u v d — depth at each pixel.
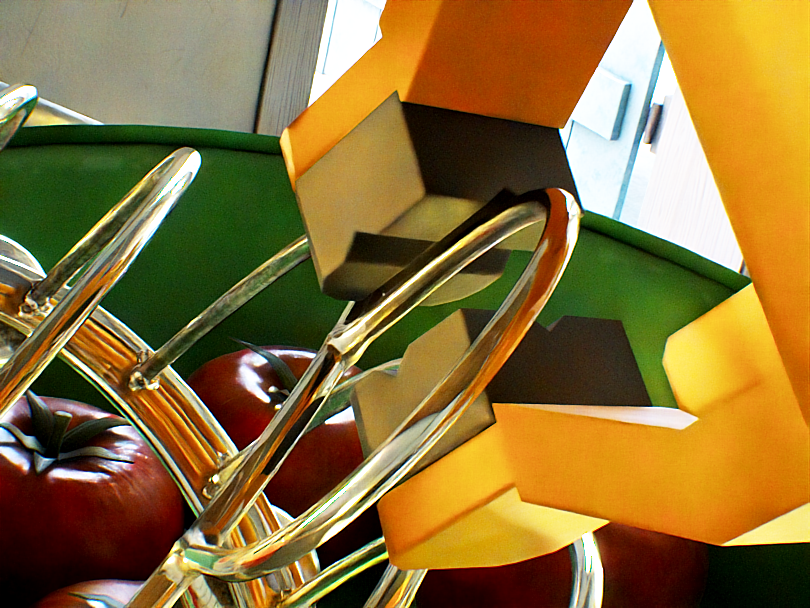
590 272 0.484
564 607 0.382
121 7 1.638
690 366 0.110
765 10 0.098
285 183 0.491
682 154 2.745
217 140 0.491
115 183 0.473
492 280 0.153
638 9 2.792
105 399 0.472
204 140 0.489
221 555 0.118
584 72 0.145
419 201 0.135
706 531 0.108
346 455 0.422
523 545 0.140
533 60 0.141
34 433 0.387
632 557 0.387
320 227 0.144
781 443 0.104
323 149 0.144
